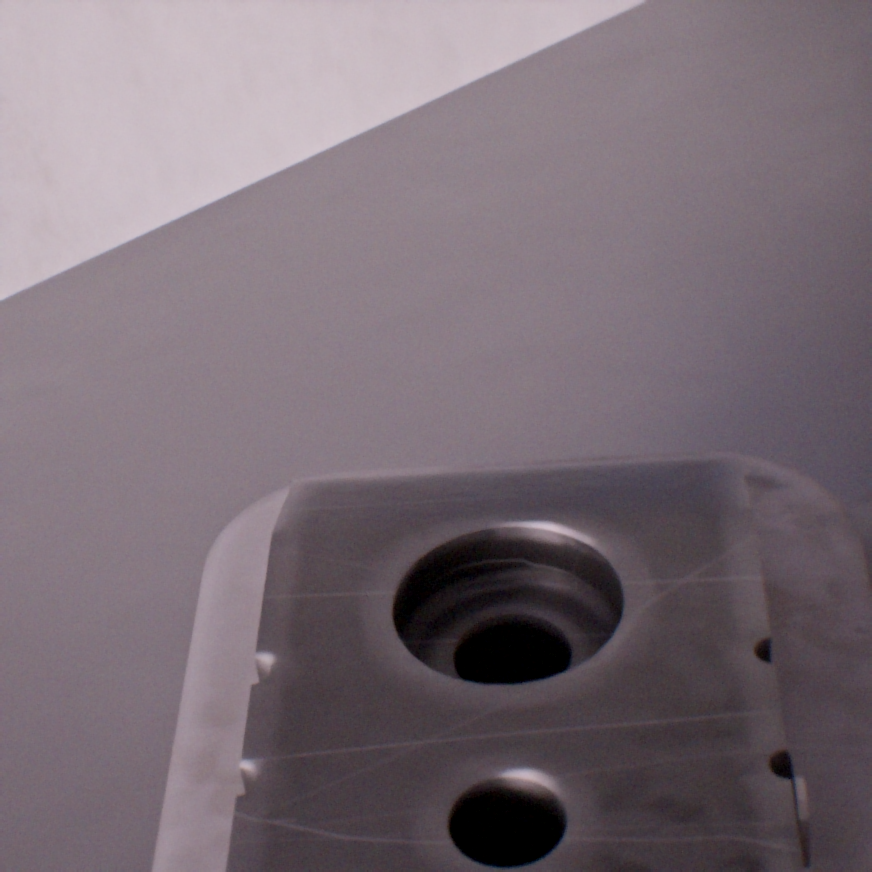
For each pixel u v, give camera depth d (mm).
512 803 54
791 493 71
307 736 55
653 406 102
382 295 131
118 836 76
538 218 139
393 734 55
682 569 58
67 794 80
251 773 55
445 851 52
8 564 104
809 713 63
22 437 123
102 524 106
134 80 306
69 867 75
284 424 113
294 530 62
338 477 67
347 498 65
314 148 284
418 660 57
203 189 305
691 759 53
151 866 73
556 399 107
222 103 294
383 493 65
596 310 118
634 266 124
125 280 151
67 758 83
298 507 64
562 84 176
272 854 52
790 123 146
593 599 61
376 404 113
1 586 102
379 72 269
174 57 298
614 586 59
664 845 51
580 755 53
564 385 108
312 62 277
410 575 60
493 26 252
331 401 115
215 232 158
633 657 56
